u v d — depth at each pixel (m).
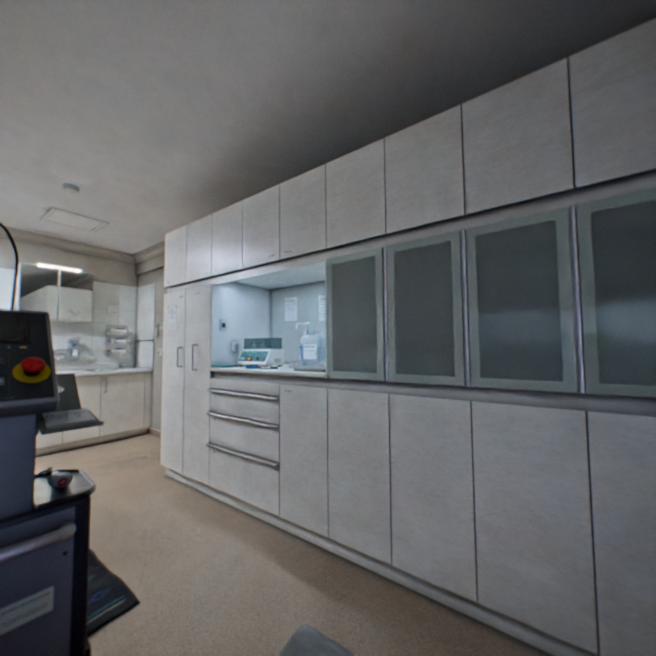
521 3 1.262
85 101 1.744
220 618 1.321
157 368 4.190
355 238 1.668
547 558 1.129
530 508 1.165
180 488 2.558
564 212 1.139
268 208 2.082
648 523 0.983
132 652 1.176
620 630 1.010
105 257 4.306
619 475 1.026
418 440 1.424
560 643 1.136
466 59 1.506
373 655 1.158
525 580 1.165
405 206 1.507
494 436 1.244
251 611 1.356
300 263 1.936
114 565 1.651
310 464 1.786
